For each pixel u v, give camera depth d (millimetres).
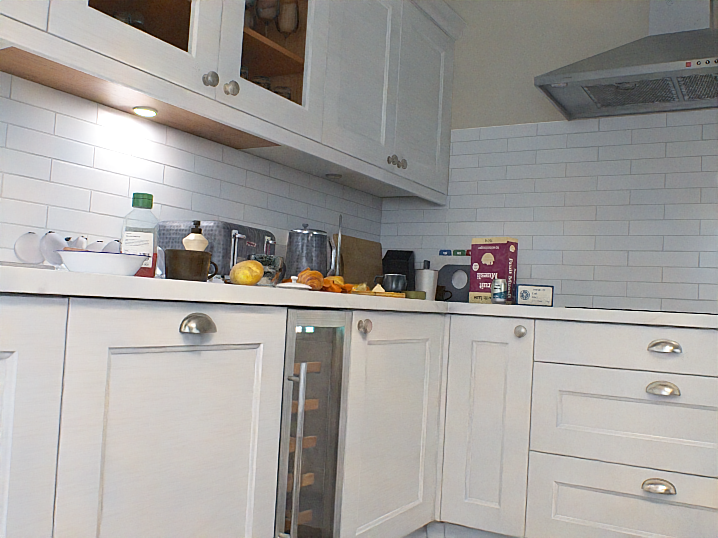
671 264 2644
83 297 1228
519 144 2989
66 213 1828
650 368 2076
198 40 1765
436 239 3157
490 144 3058
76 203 1855
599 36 2853
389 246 3278
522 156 2979
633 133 2750
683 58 2234
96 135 1905
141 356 1267
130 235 1469
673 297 2631
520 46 3026
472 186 3087
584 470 2152
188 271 1437
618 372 2123
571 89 2547
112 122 1950
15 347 1042
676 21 2538
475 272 2527
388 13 2644
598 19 2860
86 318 1152
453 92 3175
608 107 2744
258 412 1552
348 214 3059
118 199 1975
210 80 1766
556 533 2181
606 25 2842
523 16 3029
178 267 1435
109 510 1210
